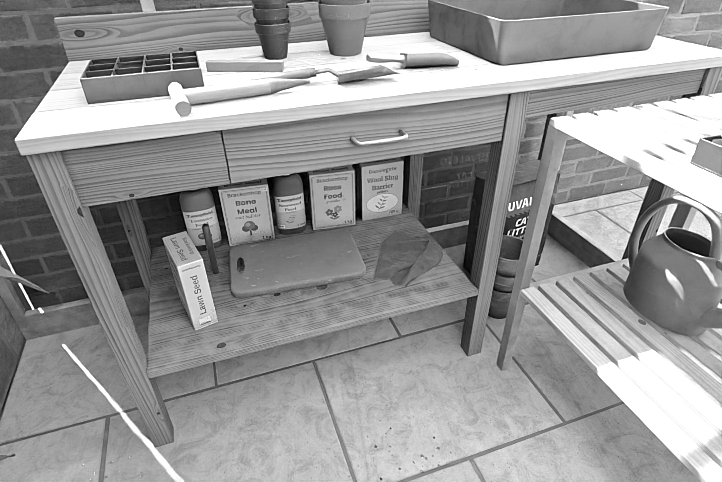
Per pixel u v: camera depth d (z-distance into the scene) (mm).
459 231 1996
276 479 1190
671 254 1100
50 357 1536
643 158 859
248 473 1204
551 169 1085
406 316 1677
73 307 1593
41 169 810
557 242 2050
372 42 1338
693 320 1103
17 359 1524
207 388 1428
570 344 1126
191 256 1153
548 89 1081
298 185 1524
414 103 955
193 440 1283
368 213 1671
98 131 790
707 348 1108
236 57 1207
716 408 964
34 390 1427
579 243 1926
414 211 1775
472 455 1239
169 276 1428
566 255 1970
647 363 1065
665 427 929
